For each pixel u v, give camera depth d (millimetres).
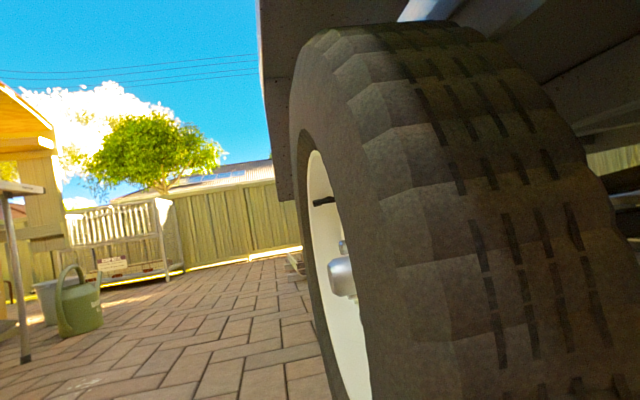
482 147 208
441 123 218
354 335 572
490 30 397
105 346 1435
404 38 275
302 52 378
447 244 189
